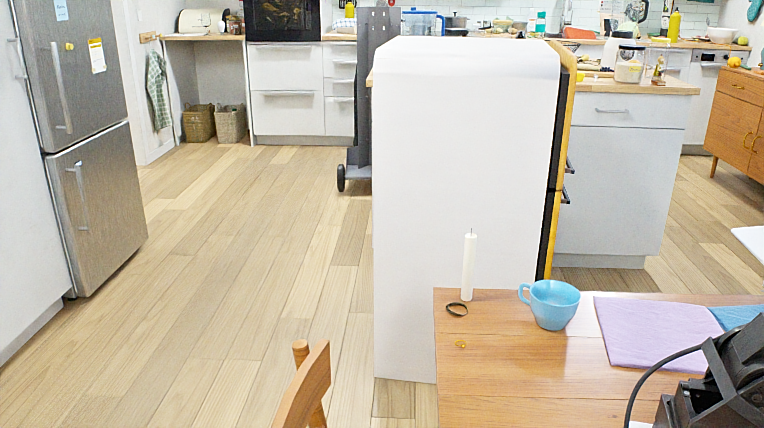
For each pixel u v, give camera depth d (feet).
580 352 2.829
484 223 5.332
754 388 1.721
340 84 14.245
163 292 7.959
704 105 13.902
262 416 5.691
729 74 11.717
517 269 5.461
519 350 2.848
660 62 7.352
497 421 2.379
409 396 5.996
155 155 13.910
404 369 6.161
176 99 14.900
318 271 8.589
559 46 5.445
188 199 11.377
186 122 15.096
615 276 8.472
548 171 5.107
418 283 5.707
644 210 8.089
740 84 11.294
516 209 5.224
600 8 14.880
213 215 10.606
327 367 2.619
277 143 15.202
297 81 14.275
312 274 8.500
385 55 4.953
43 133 6.618
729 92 11.716
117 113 8.165
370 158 12.137
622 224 8.195
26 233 6.464
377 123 5.129
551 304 2.891
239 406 5.822
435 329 3.023
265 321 7.310
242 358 6.579
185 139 15.714
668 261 8.932
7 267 6.145
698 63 13.510
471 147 5.068
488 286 5.587
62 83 6.501
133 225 8.762
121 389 6.023
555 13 15.011
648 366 2.691
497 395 2.533
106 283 8.172
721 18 14.636
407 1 15.117
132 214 8.721
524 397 2.523
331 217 10.552
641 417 2.390
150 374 6.273
